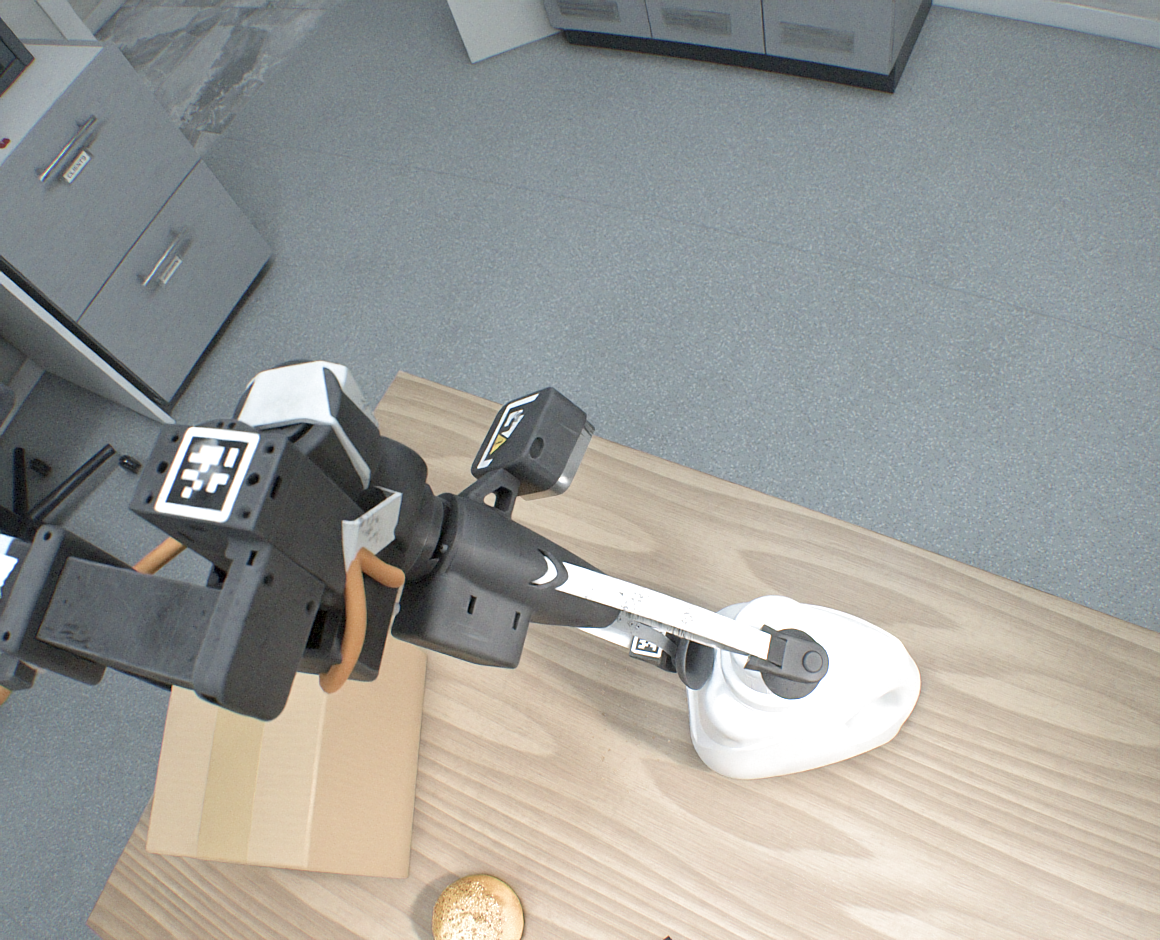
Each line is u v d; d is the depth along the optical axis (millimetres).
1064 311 1591
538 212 2003
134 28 2964
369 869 636
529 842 695
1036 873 597
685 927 641
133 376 1870
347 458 299
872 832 639
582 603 406
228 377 2015
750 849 655
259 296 2108
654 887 659
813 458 1586
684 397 1702
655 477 809
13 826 1642
